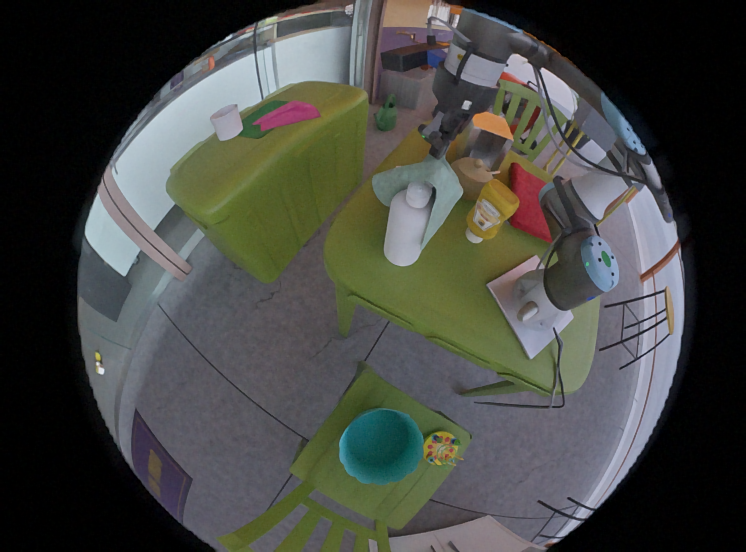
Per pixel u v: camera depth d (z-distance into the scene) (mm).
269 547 656
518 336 427
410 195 315
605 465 874
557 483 880
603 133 680
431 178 286
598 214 276
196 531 499
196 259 1181
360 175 1374
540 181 566
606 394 1087
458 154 572
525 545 373
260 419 949
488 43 109
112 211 450
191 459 803
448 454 569
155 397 882
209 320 1076
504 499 867
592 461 911
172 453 782
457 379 1088
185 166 645
